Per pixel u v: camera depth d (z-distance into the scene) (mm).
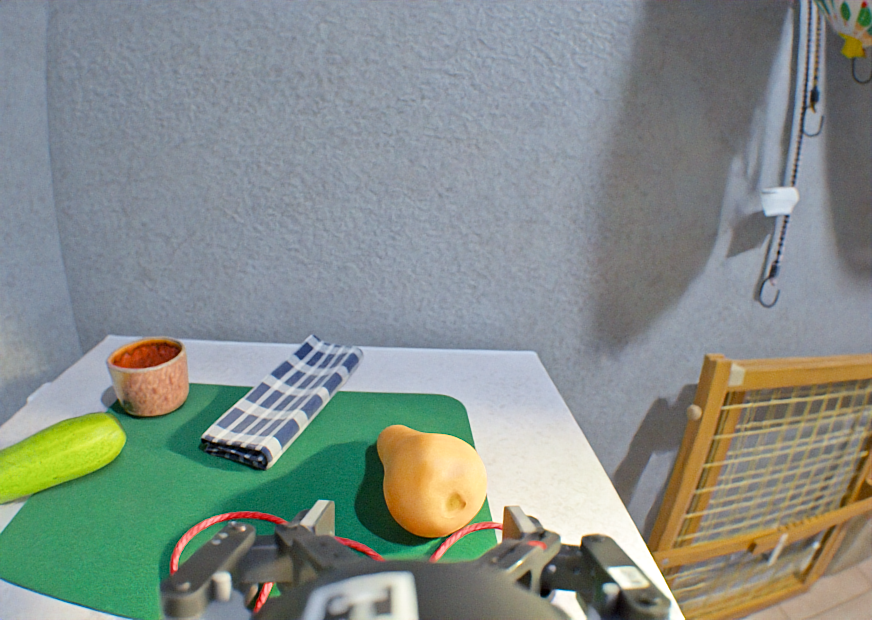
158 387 363
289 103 475
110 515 265
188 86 459
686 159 514
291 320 573
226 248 534
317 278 554
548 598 140
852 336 631
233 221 522
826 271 580
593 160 513
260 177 505
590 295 578
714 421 568
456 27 452
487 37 457
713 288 582
